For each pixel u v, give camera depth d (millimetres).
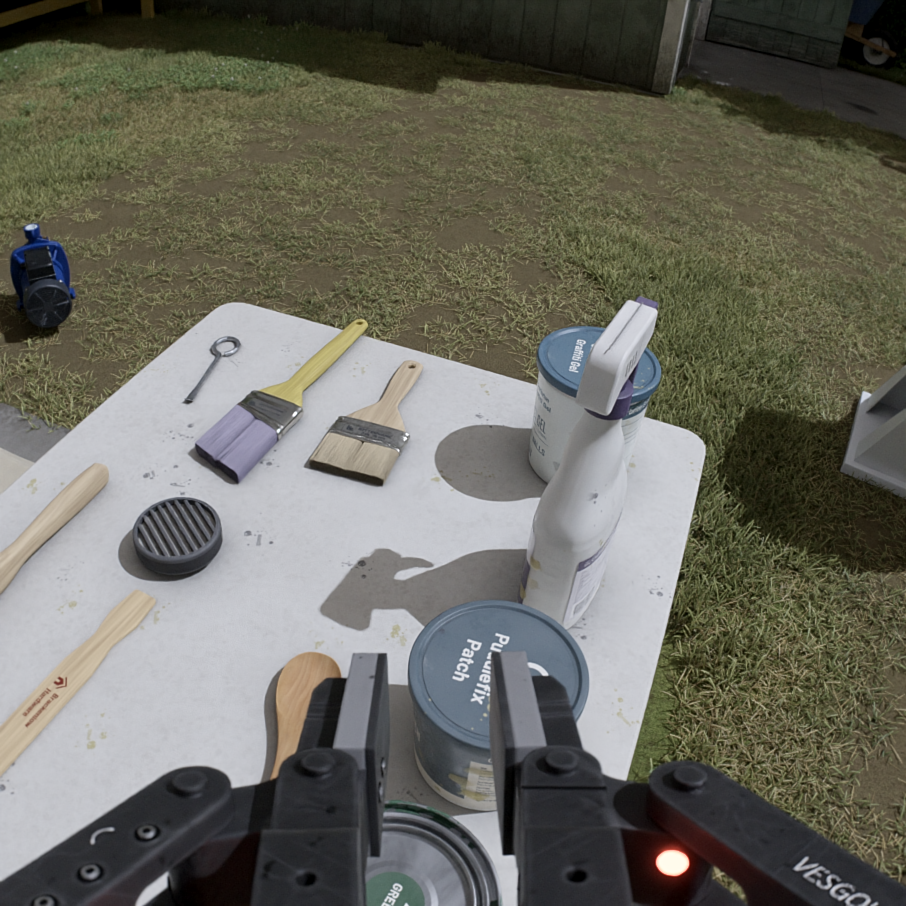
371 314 2450
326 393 882
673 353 2365
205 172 3182
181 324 2320
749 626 1644
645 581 712
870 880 89
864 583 1759
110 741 545
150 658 604
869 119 5023
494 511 765
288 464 789
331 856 91
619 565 725
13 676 574
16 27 5078
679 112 4481
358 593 675
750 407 2185
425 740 513
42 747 532
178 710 572
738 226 3251
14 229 2742
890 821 1301
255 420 814
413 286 2595
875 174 4081
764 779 1368
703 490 1939
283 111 3853
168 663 603
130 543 692
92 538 691
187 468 772
